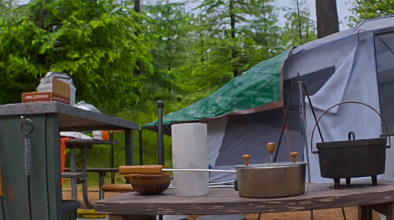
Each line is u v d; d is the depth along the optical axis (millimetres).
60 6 9447
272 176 1042
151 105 15040
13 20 9314
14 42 8927
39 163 1165
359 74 3943
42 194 1152
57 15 9067
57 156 1191
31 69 8465
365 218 1290
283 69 4680
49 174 1164
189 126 1225
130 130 1991
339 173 1111
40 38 8616
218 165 5030
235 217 1983
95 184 7688
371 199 975
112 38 9340
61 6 9401
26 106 1177
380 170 1096
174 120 5338
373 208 1165
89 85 8830
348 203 984
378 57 5624
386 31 3875
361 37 4071
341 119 4025
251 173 1067
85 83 9604
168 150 10167
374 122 3684
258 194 1054
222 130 5108
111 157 6288
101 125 2075
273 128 4613
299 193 1064
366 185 1151
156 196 1217
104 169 4456
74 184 3789
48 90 1775
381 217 1956
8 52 8738
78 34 8328
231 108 4751
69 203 1418
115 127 2062
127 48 8914
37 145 1173
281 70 4317
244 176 1087
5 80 9179
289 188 1045
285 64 4676
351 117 3961
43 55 10330
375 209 1143
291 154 1133
